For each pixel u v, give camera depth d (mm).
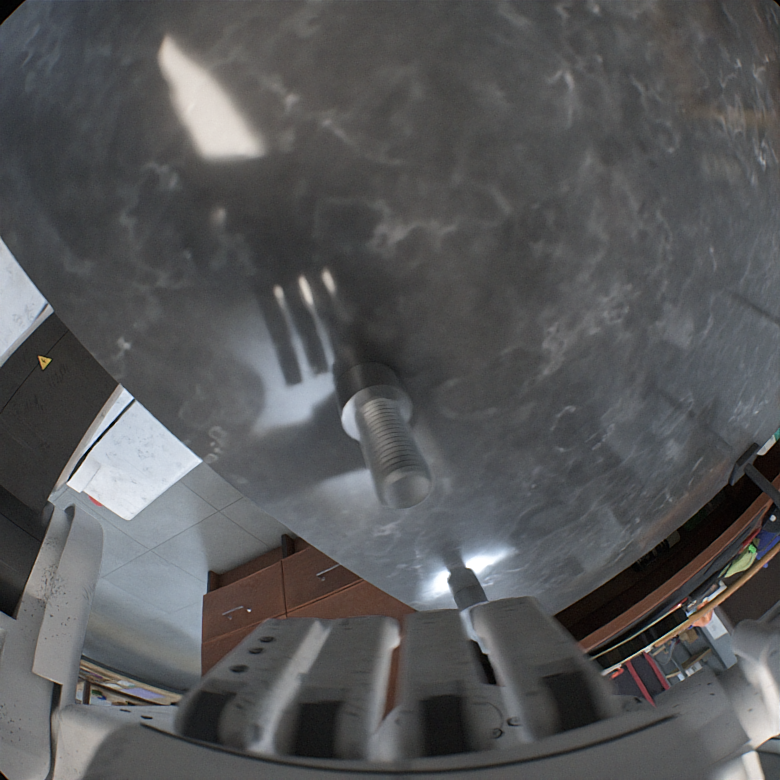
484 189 135
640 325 200
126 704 1743
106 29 58
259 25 79
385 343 163
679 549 1018
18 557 148
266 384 158
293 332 148
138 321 125
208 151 101
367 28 89
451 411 195
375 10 85
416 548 259
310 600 986
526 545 308
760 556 819
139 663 1682
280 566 1125
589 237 159
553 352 192
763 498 575
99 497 529
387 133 114
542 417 218
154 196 103
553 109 120
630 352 211
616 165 140
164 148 95
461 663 58
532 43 101
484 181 133
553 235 154
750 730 67
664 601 601
